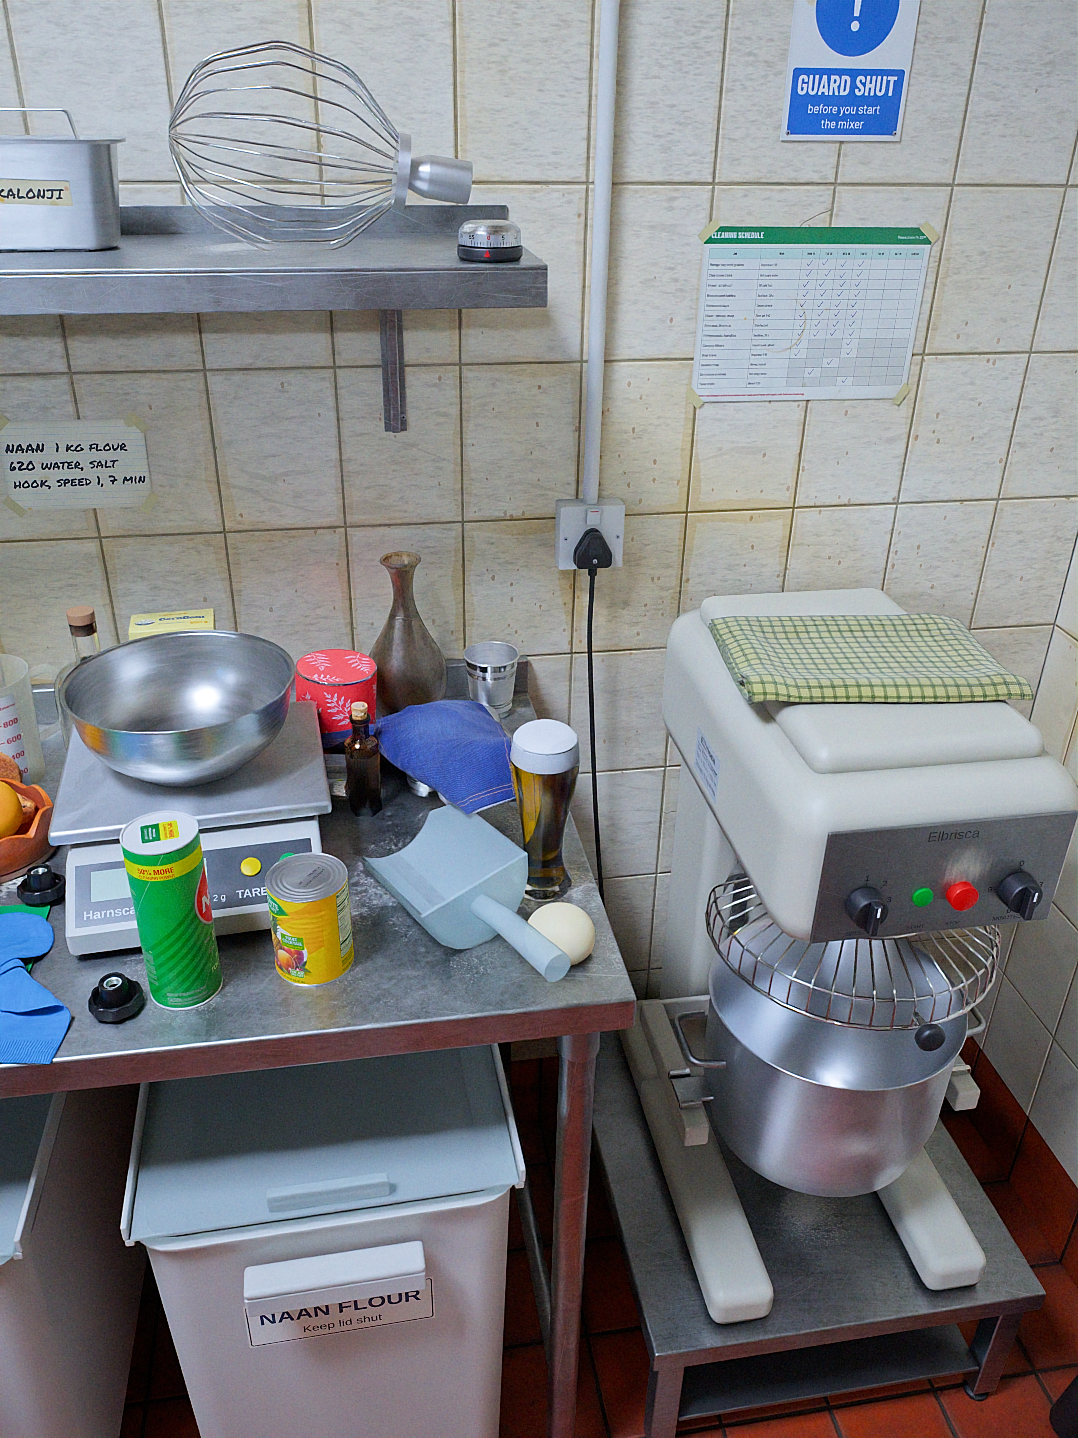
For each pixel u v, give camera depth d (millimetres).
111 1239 1483
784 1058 1681
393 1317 1237
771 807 1183
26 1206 1111
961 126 1365
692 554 1580
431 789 1361
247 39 1202
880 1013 1624
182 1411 1613
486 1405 1372
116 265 1053
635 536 1553
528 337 1401
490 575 1545
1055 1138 1828
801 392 1490
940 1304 1492
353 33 1216
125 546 1443
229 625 1518
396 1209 1151
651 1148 1708
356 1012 1051
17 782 1306
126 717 1273
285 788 1202
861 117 1338
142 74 1202
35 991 1046
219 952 1121
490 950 1129
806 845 1137
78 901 1103
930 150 1372
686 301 1411
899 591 1664
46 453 1371
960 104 1352
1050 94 1363
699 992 1681
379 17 1213
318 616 1533
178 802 1176
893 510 1598
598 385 1416
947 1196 1571
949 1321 1500
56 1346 1217
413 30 1224
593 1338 1717
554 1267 1309
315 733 1305
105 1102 1485
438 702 1398
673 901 1738
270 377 1373
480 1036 1063
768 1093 1384
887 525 1608
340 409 1406
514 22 1235
